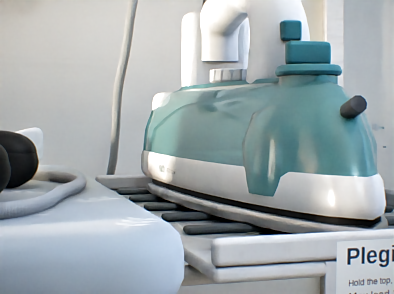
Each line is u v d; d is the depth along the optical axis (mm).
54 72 780
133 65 802
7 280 272
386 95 885
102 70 793
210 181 460
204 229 408
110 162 643
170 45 812
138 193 605
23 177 440
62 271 278
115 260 283
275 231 419
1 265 272
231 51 601
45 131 779
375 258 340
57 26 779
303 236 332
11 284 273
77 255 280
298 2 470
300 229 379
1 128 767
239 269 324
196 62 601
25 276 274
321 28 859
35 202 334
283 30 451
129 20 611
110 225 304
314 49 426
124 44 617
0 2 763
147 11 804
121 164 802
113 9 794
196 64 601
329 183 368
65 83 783
